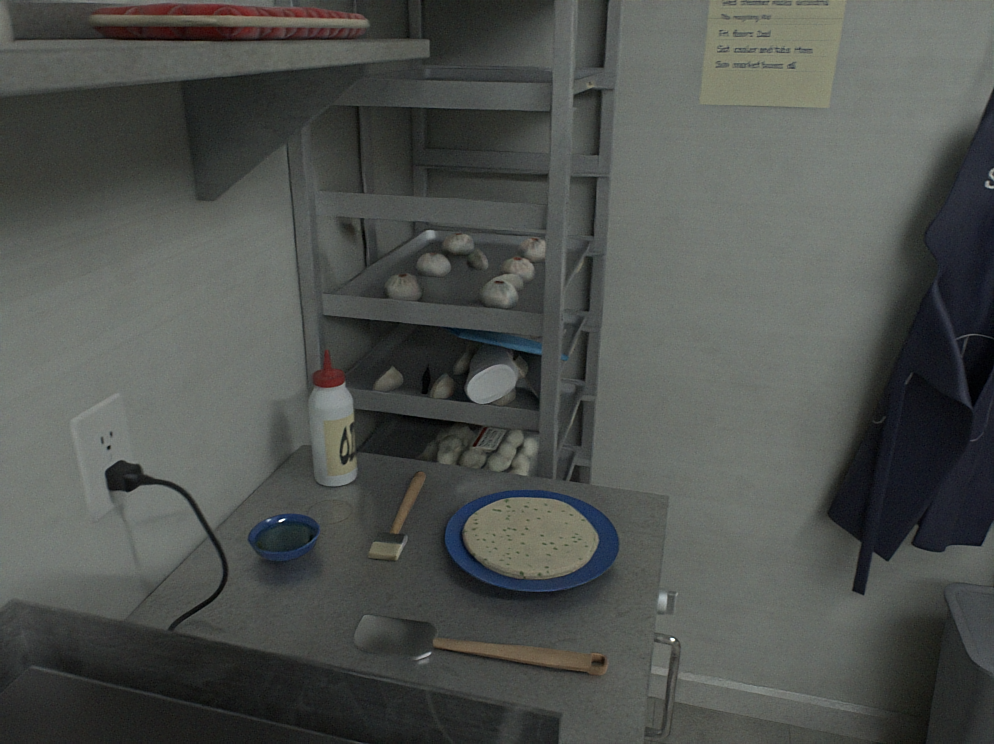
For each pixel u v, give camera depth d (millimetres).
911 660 1740
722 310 1561
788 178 1441
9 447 696
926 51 1314
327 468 1094
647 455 1720
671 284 1568
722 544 1753
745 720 1881
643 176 1505
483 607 879
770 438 1634
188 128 881
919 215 1408
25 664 595
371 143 1349
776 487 1670
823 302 1506
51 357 732
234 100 855
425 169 1576
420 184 1581
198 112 871
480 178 1588
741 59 1388
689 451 1691
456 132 1566
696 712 1903
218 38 637
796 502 1671
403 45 825
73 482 776
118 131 784
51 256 719
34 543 736
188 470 958
